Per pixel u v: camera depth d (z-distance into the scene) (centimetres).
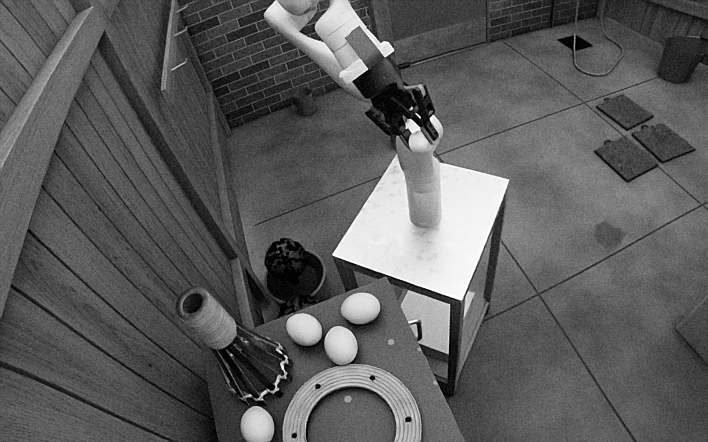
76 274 60.8
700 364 147.8
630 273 181.5
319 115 305.6
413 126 94.4
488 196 120.2
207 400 93.7
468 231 113.7
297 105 303.3
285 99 315.6
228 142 306.2
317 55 90.0
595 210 208.9
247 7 254.9
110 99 99.6
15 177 46.3
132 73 112.2
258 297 203.1
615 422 142.0
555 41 324.5
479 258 108.2
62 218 61.6
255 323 159.8
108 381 57.8
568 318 175.2
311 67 303.6
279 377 77.6
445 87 301.7
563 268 191.7
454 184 125.5
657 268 179.5
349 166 264.2
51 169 62.3
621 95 261.7
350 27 61.5
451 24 312.1
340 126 292.3
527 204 220.4
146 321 80.2
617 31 324.0
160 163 128.4
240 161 288.4
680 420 137.1
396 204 124.6
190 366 93.0
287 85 307.7
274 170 275.1
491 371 168.1
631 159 224.0
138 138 114.0
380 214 123.2
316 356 82.6
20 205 45.7
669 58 256.7
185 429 75.8
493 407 158.1
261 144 296.2
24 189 47.5
